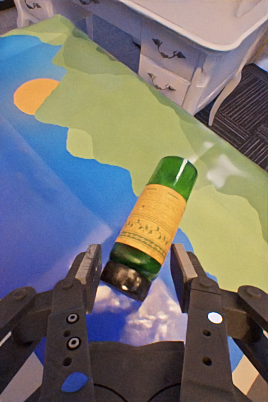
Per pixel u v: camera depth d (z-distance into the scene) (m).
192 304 0.082
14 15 1.975
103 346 0.068
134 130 0.338
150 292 0.239
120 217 0.275
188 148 0.331
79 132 0.330
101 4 0.852
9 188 0.281
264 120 1.641
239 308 0.086
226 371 0.053
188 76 0.820
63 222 0.267
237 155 0.329
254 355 0.082
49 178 0.291
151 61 0.886
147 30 0.800
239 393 0.054
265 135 1.573
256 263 0.264
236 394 0.054
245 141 1.532
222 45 0.661
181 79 0.852
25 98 0.352
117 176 0.302
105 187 0.292
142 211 0.133
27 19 1.268
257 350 0.084
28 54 0.398
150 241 0.122
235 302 0.089
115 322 0.225
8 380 0.077
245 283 0.253
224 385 0.050
